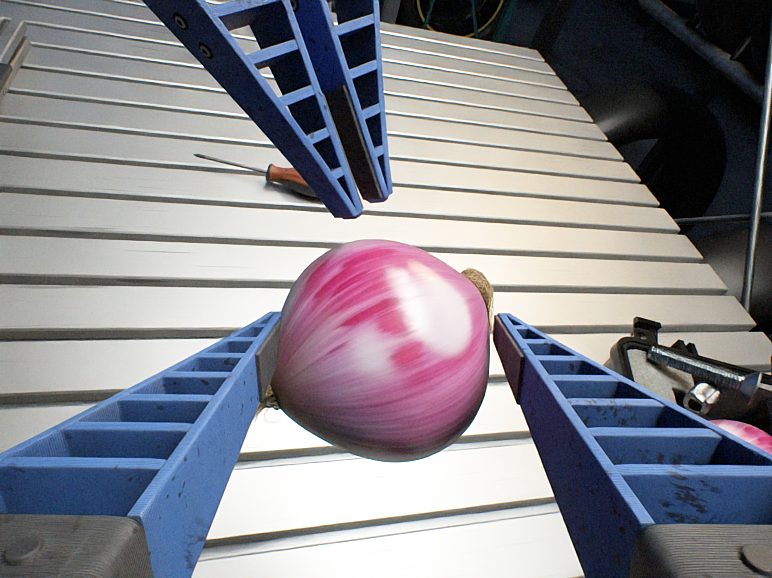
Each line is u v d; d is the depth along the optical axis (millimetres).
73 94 515
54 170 439
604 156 711
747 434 320
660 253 582
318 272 151
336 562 290
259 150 528
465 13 2674
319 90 134
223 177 486
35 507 84
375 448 145
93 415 98
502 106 737
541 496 347
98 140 478
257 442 325
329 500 312
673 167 1582
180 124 525
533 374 119
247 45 672
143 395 105
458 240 509
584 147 714
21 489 83
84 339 355
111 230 410
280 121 131
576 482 92
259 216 463
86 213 416
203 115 545
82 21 612
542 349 135
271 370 142
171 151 493
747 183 2807
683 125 1246
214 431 99
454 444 371
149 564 72
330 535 310
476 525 323
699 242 972
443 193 557
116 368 334
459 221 530
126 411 104
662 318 506
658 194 1650
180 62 604
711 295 570
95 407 100
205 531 94
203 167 492
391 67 734
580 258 554
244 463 326
